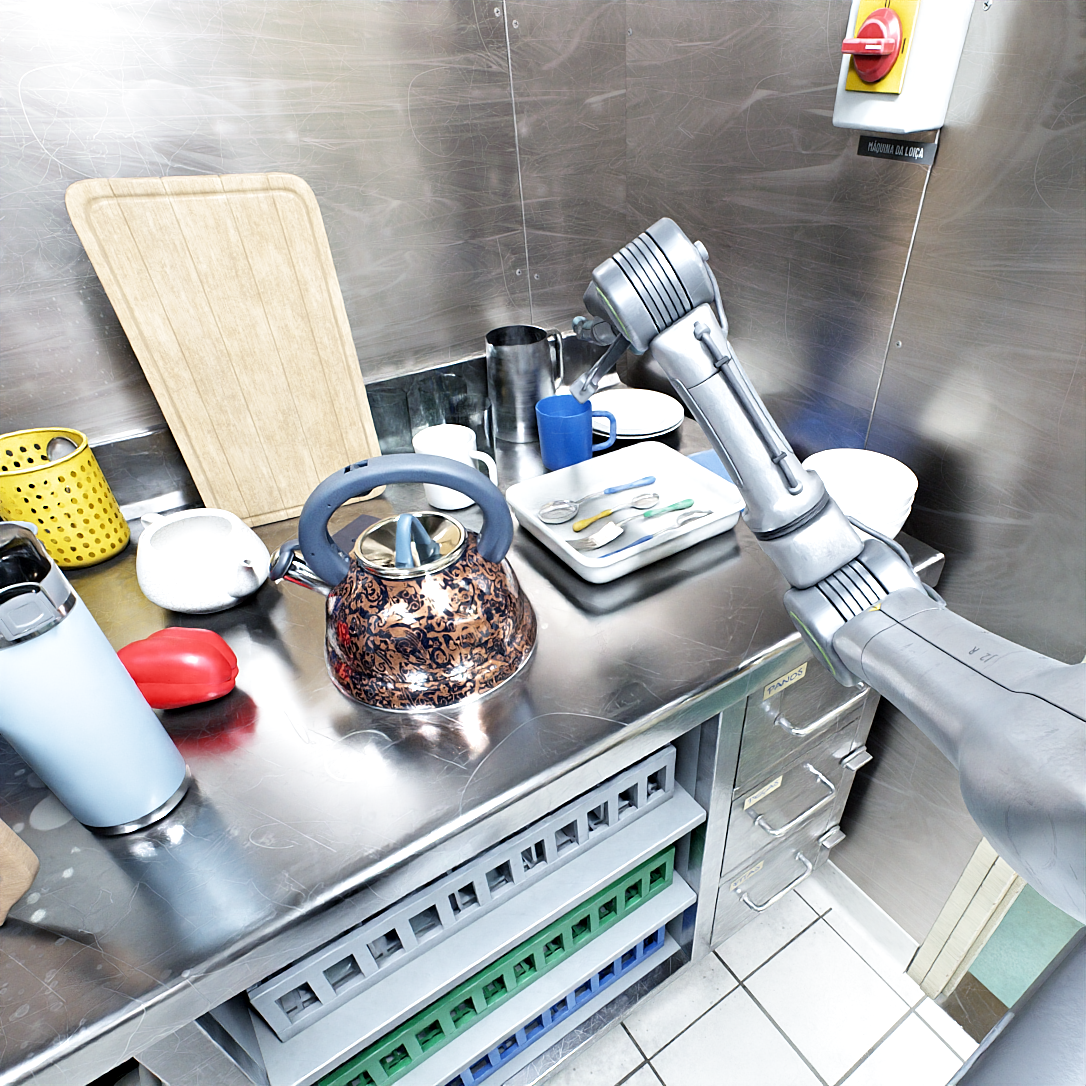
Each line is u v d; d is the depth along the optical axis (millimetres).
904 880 1258
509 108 982
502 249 1076
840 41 785
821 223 885
